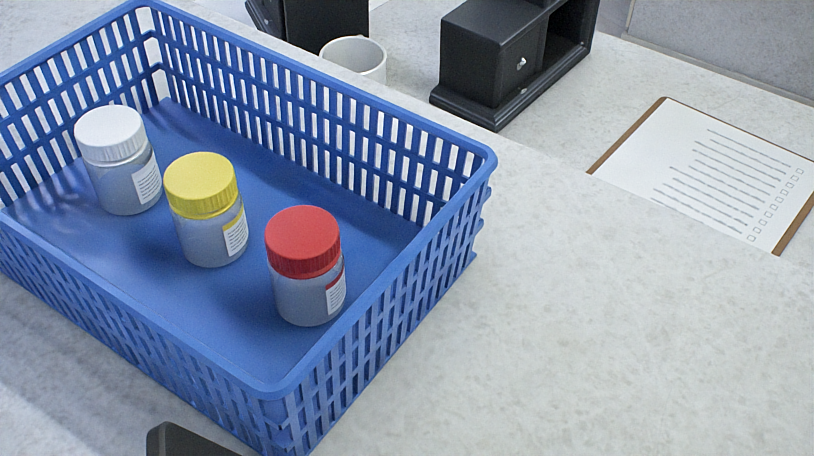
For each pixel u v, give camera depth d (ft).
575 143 3.235
